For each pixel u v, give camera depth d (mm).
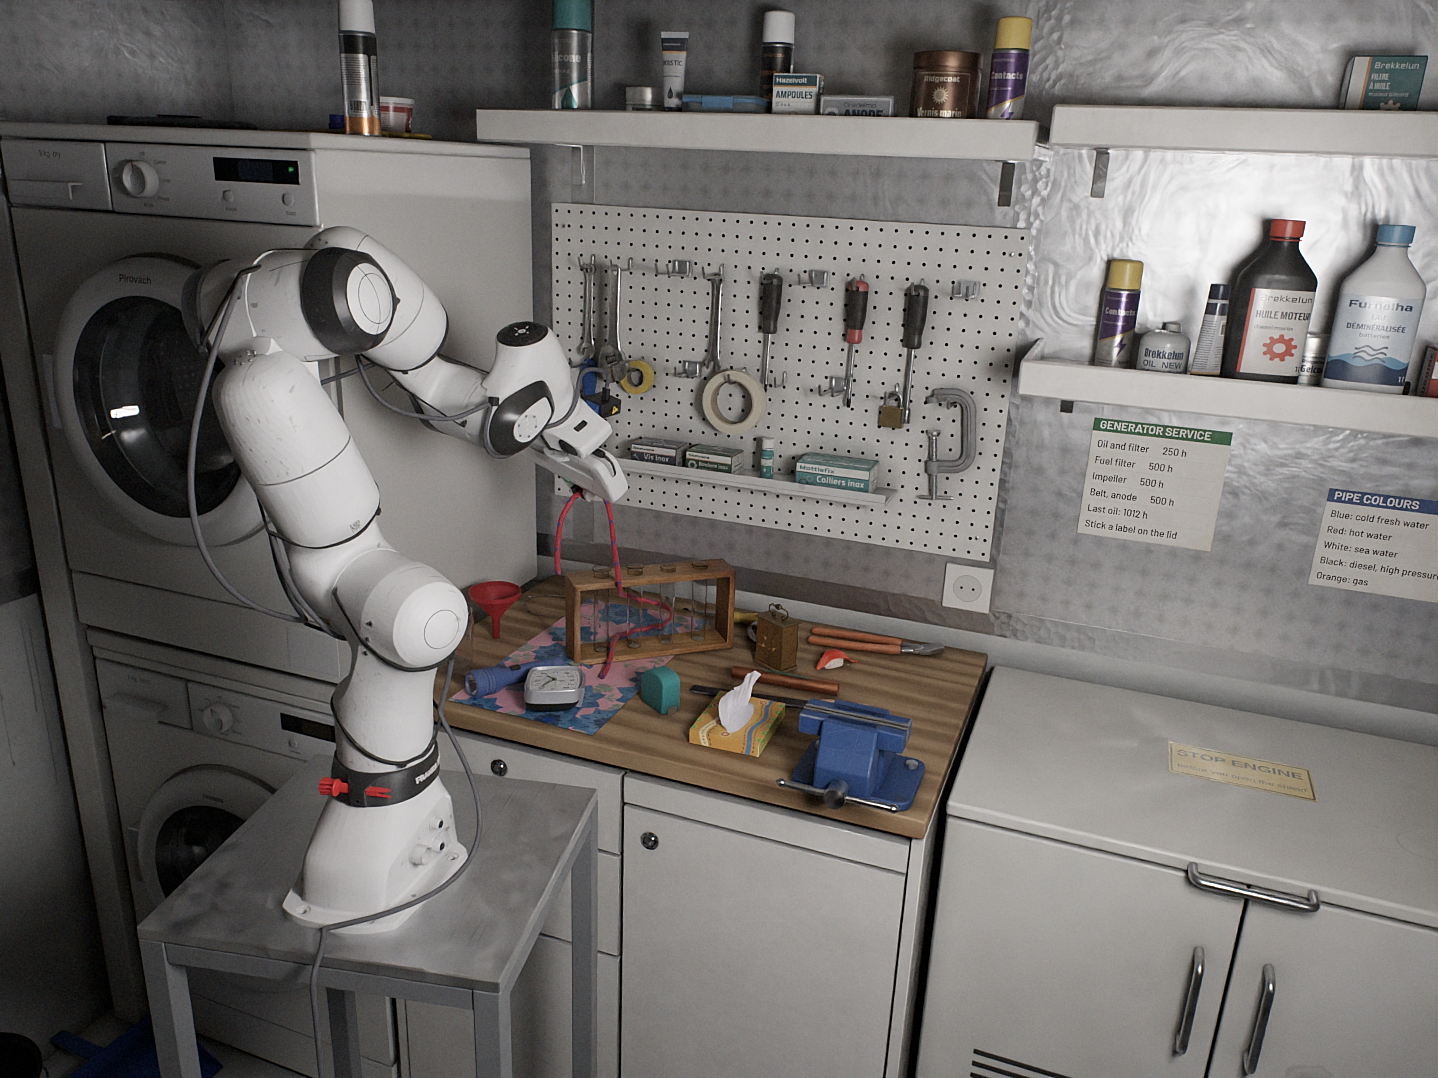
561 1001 1792
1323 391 1422
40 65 1821
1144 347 1558
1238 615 1791
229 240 1564
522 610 2063
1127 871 1434
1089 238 1708
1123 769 1602
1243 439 1712
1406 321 1436
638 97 1804
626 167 1947
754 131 1609
